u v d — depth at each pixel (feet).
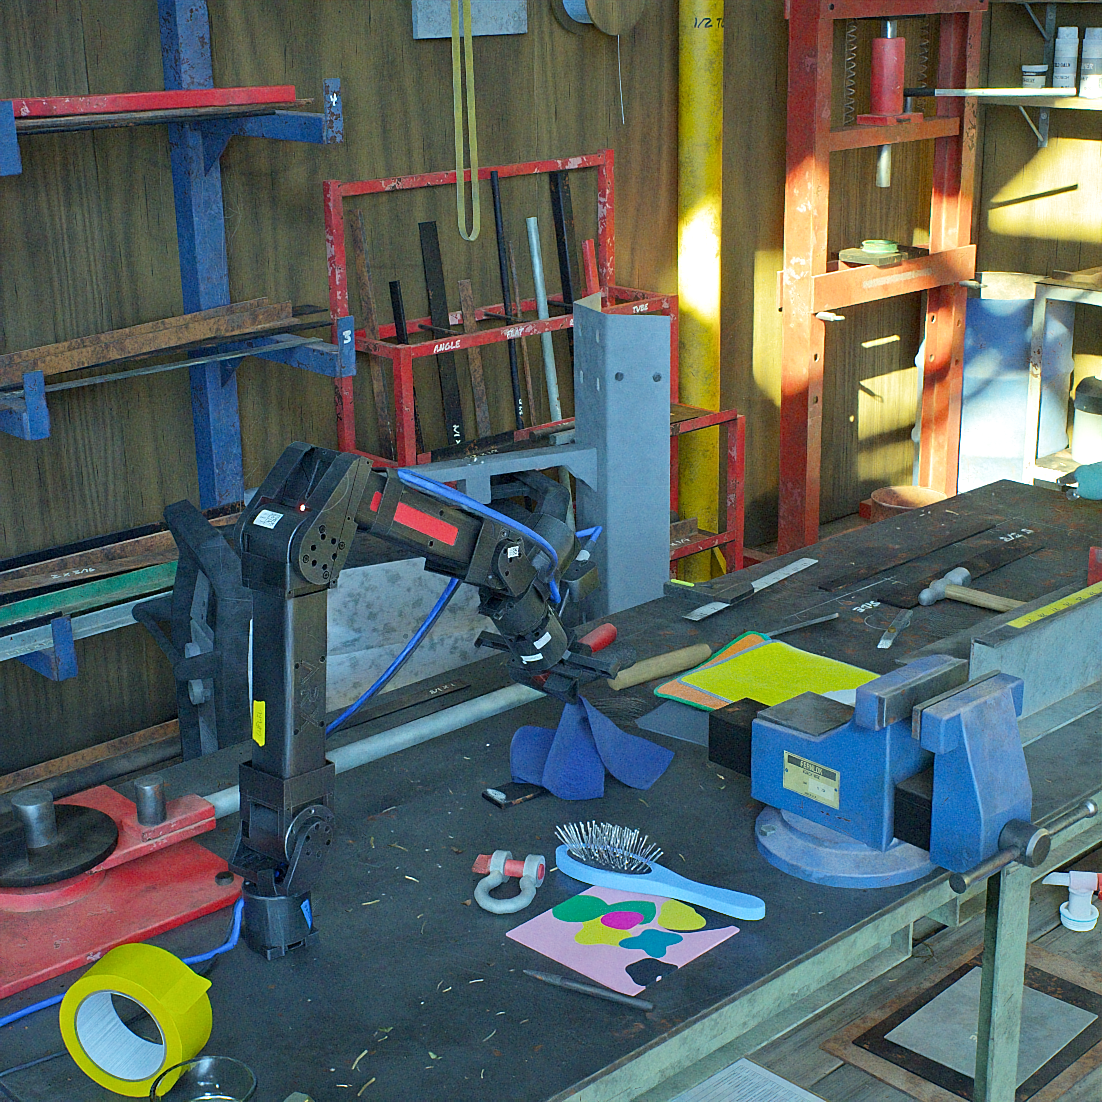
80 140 11.947
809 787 5.687
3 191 11.662
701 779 6.273
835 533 18.239
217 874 5.552
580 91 14.867
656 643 7.524
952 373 17.493
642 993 4.984
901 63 15.916
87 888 5.482
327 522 4.929
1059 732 6.595
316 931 5.268
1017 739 5.350
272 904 5.146
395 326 13.971
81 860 5.400
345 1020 4.883
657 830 5.912
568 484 15.180
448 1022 4.865
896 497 17.312
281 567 4.913
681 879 5.469
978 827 5.233
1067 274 16.874
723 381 16.903
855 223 17.717
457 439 14.419
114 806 6.066
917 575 8.285
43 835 5.479
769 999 5.248
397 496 5.176
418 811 6.076
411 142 13.805
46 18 11.598
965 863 5.302
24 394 10.118
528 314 15.030
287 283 13.321
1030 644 6.603
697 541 14.656
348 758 6.107
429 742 6.611
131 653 13.118
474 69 14.063
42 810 5.456
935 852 5.379
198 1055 4.739
